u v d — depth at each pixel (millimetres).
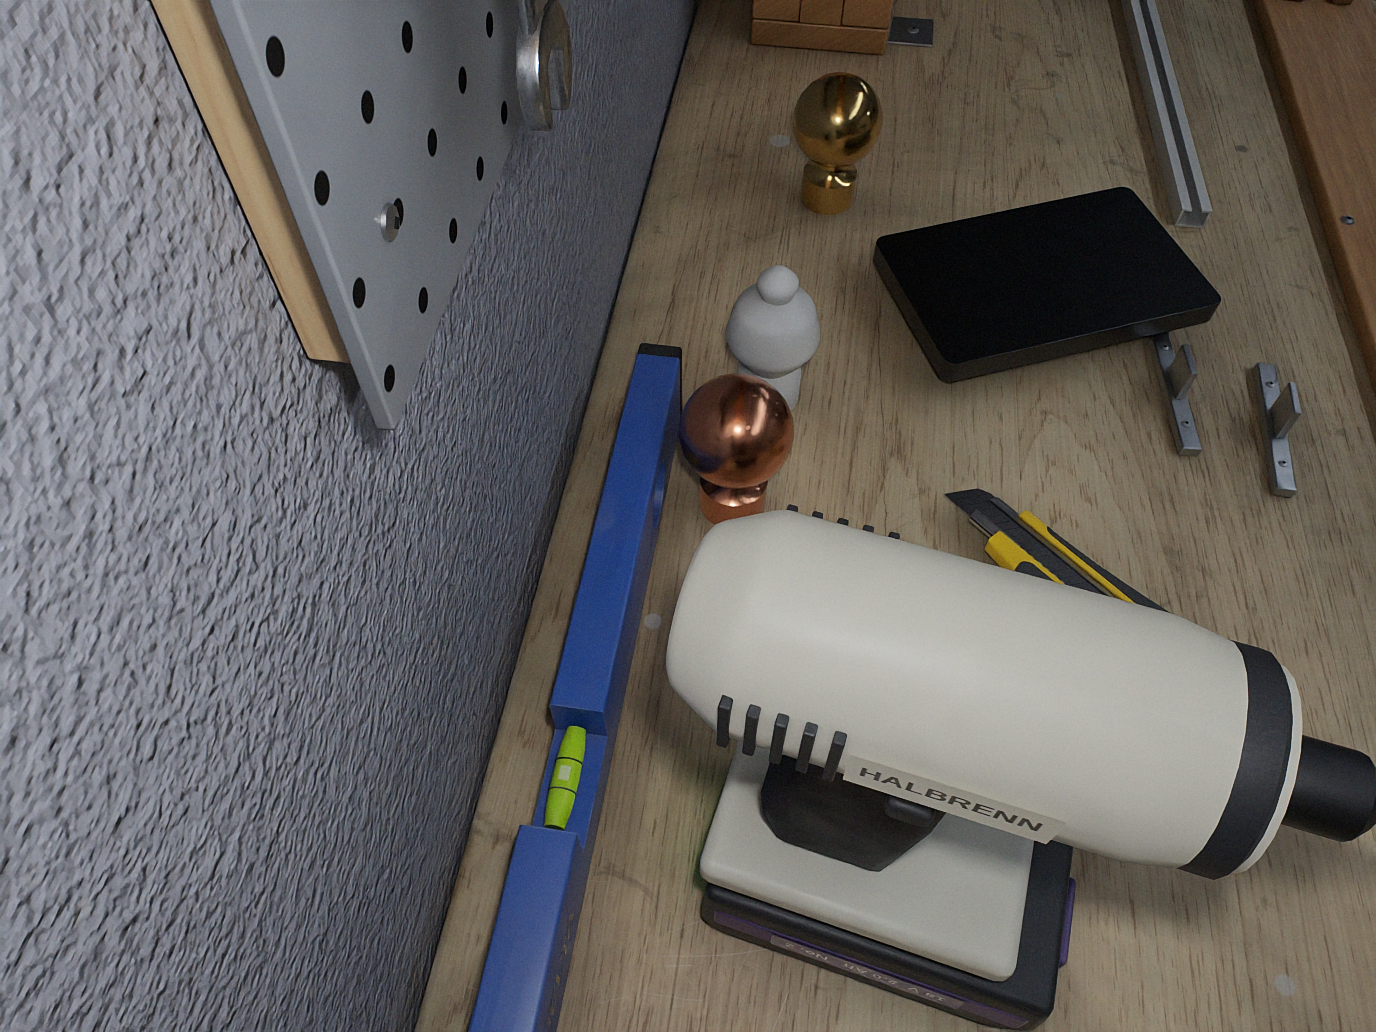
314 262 194
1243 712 222
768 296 488
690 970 391
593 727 411
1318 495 519
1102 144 688
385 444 291
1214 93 721
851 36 741
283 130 170
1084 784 225
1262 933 398
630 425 480
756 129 699
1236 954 394
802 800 313
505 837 421
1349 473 527
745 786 365
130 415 177
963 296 561
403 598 321
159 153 176
